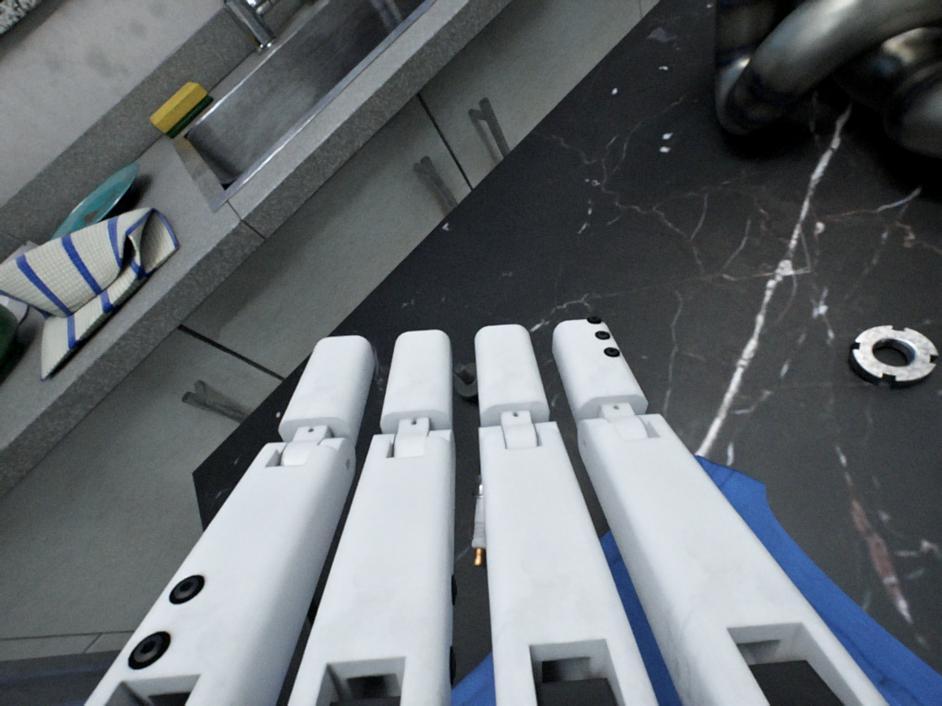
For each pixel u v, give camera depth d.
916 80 0.201
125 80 0.705
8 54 0.619
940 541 0.152
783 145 0.267
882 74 0.227
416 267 0.372
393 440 0.074
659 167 0.304
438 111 0.459
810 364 0.199
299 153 0.391
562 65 0.527
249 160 0.720
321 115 0.418
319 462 0.067
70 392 0.361
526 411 0.080
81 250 0.409
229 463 0.350
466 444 0.259
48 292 0.409
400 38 0.429
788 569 0.166
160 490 0.485
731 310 0.228
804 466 0.181
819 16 0.196
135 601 0.542
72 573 0.470
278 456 0.071
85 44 0.659
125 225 0.405
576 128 0.370
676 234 0.269
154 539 0.513
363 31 0.727
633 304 0.257
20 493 0.397
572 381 0.086
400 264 0.384
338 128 0.386
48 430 0.366
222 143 0.685
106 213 0.535
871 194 0.226
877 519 0.162
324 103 0.427
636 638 0.167
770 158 0.266
